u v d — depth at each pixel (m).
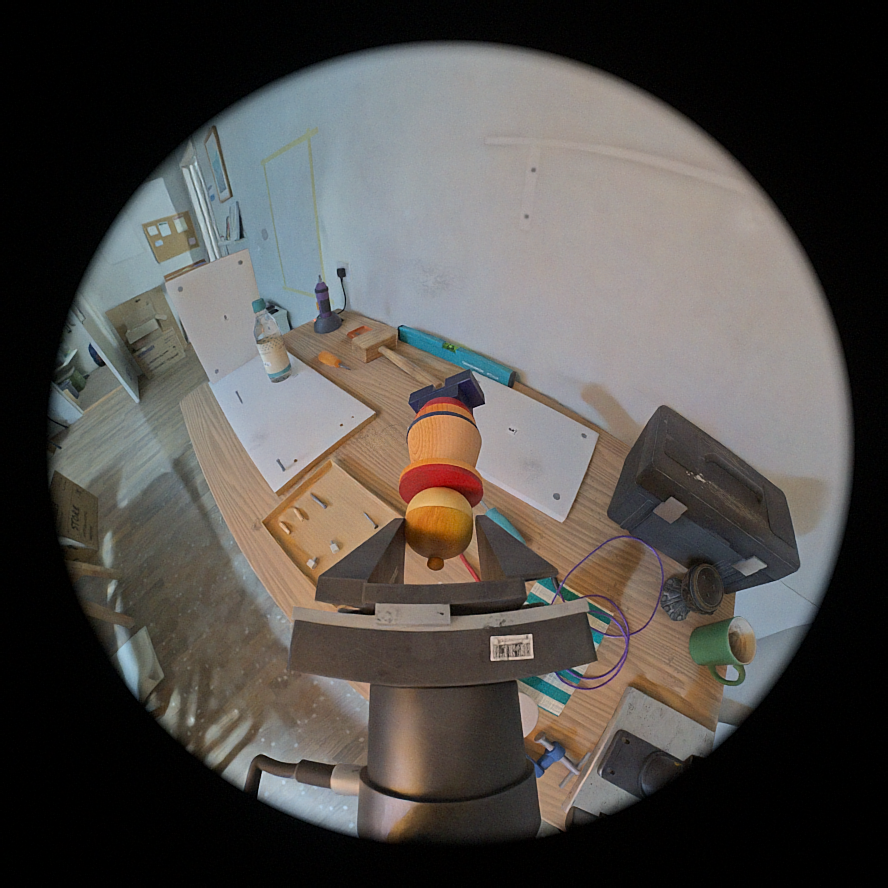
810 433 0.277
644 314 0.437
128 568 0.830
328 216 0.762
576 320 0.551
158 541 0.978
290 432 0.564
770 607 0.463
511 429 0.602
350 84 0.360
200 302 0.512
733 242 0.239
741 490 0.321
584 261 0.451
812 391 0.249
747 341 0.309
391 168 0.518
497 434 0.591
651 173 0.255
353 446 0.572
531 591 0.398
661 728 0.212
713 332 0.352
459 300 0.716
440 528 0.161
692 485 0.328
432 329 0.848
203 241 1.944
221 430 0.578
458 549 0.167
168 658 0.636
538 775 0.191
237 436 0.569
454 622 0.075
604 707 0.261
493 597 0.077
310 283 1.105
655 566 0.416
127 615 0.685
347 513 0.470
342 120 0.452
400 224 0.643
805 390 0.259
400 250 0.710
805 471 0.307
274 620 0.888
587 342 0.566
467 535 0.169
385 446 0.577
